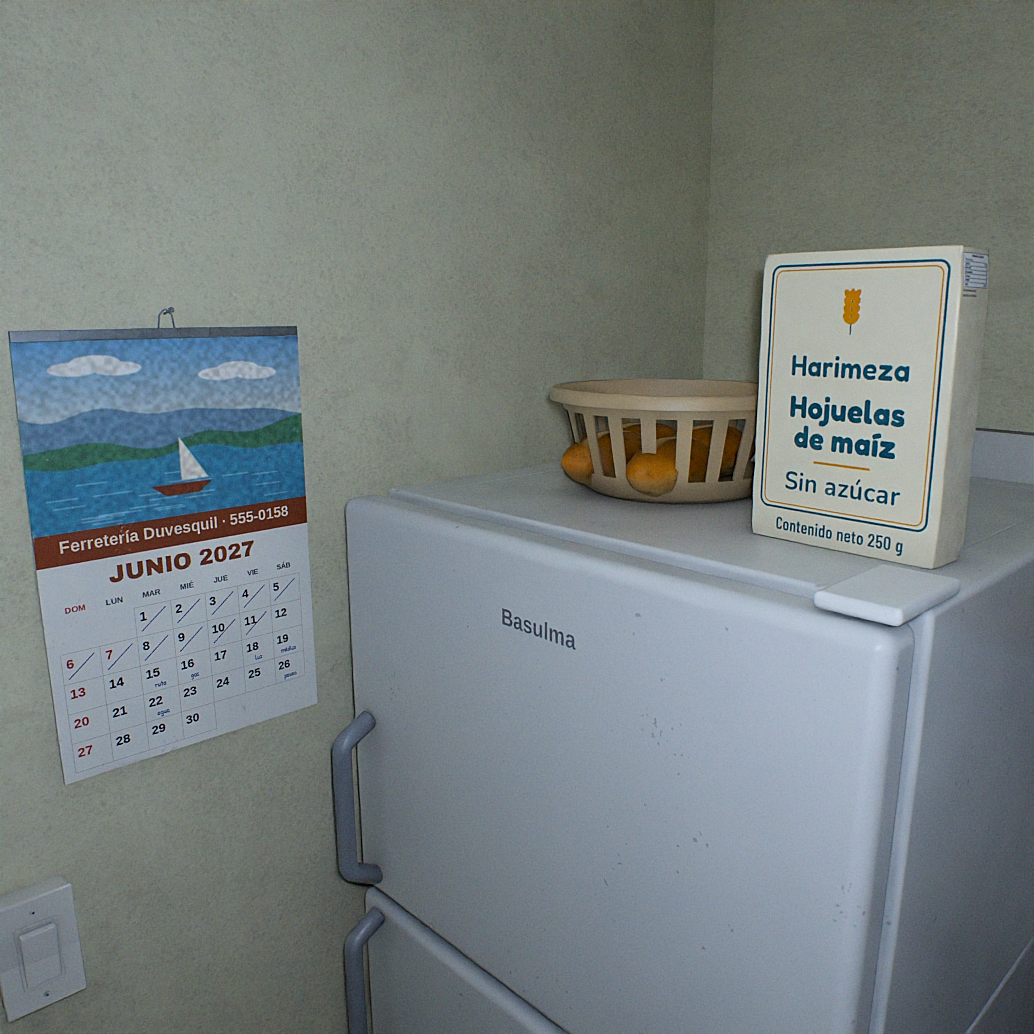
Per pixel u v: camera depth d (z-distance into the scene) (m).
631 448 0.945
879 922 0.595
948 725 0.625
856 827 0.565
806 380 0.715
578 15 1.152
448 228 1.064
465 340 1.109
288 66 0.894
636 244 1.301
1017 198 1.084
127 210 0.810
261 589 0.957
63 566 0.812
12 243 0.749
